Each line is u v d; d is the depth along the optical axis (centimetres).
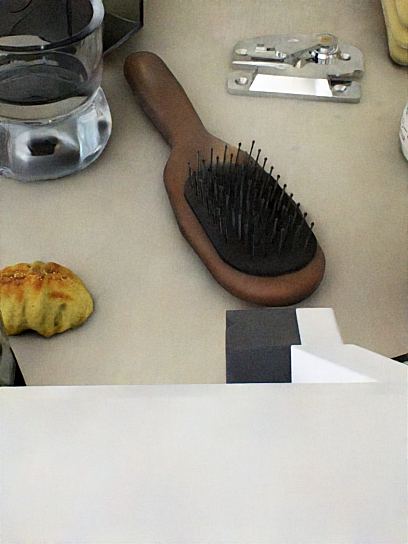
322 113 65.5
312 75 66.5
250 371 12.9
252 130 64.1
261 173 56.6
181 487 7.6
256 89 66.6
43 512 7.3
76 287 50.9
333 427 8.4
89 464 8.0
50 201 58.8
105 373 49.3
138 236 56.7
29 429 8.6
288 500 7.3
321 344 12.7
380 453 7.9
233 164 58.2
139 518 7.2
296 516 7.1
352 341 51.0
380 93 67.3
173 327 51.6
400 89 67.7
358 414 8.6
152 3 75.8
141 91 64.6
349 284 54.0
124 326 51.6
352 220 57.8
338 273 54.6
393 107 66.1
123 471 7.8
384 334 51.4
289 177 60.7
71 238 56.5
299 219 55.0
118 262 55.1
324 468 7.7
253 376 12.9
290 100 66.6
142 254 55.6
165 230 57.0
